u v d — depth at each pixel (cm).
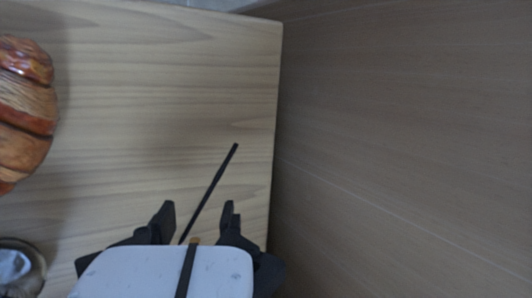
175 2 108.4
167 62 27.6
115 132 26.9
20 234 25.0
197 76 29.2
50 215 25.9
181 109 29.2
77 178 26.3
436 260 25.3
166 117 28.7
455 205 23.7
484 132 21.5
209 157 31.9
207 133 31.1
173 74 28.1
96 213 27.8
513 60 19.5
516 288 20.2
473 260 22.6
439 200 24.9
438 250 25.2
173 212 26.8
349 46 32.3
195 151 31.0
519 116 19.5
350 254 34.2
